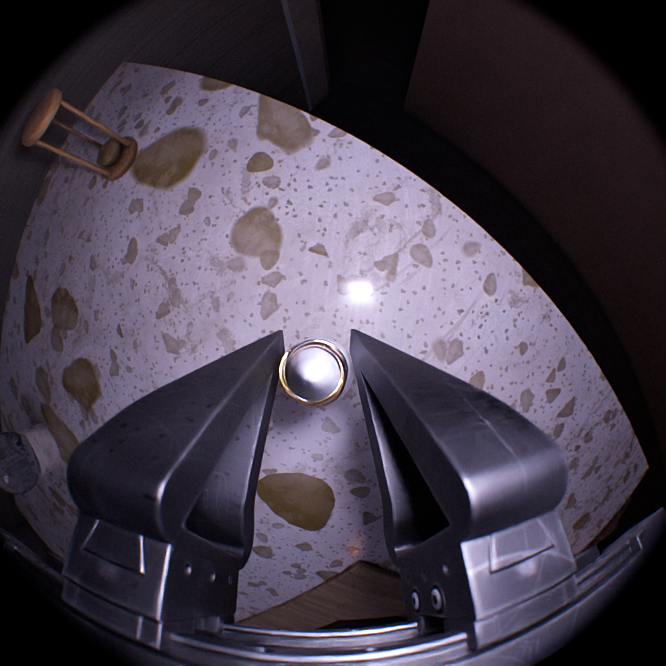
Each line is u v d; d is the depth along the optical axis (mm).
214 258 207
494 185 854
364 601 233
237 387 54
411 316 200
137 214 208
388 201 191
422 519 57
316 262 201
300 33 470
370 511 223
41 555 492
